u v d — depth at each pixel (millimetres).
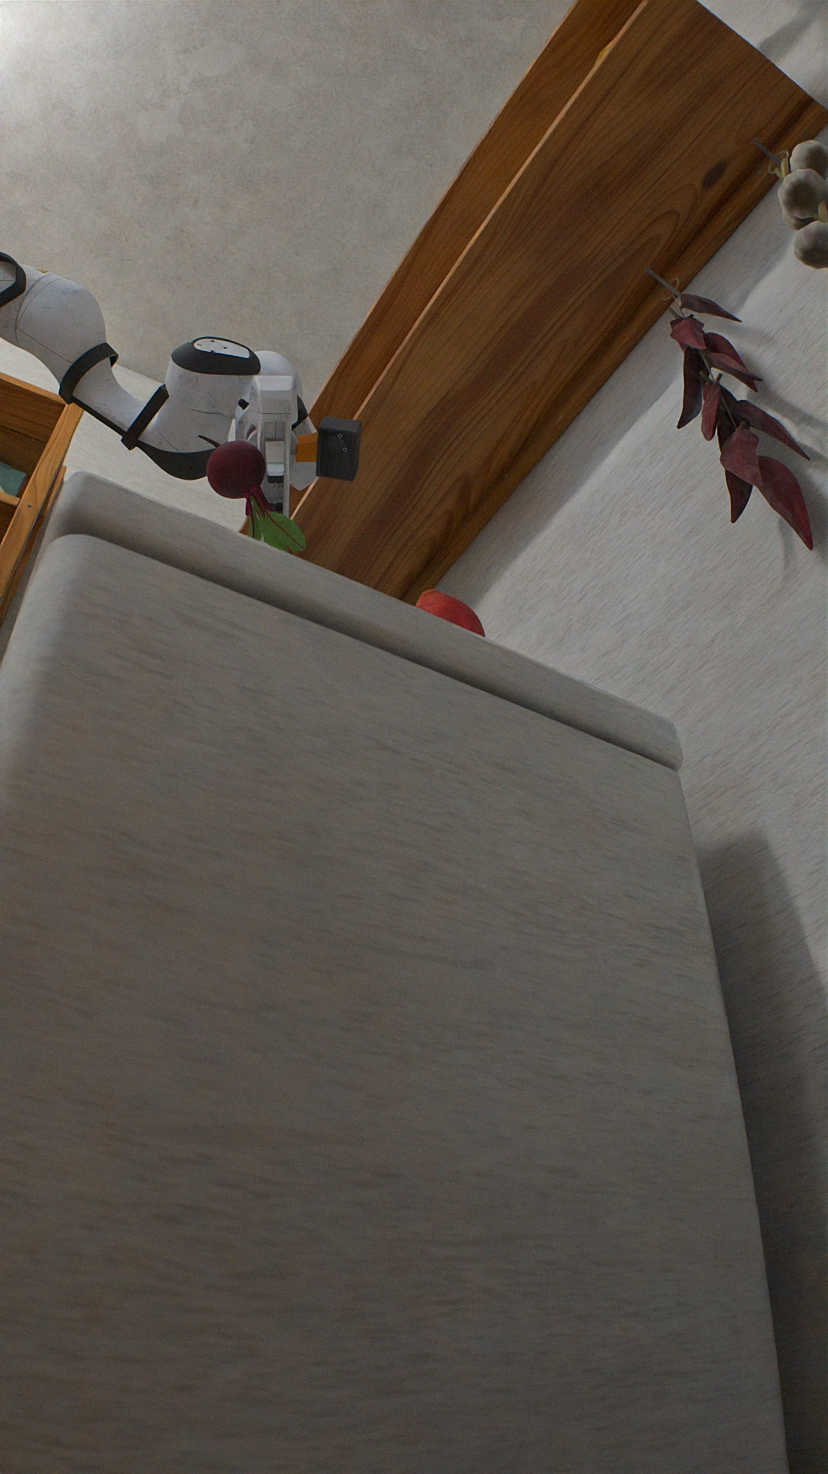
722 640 890
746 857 773
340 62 1637
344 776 556
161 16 1538
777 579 843
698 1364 448
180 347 1064
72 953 406
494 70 1653
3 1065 361
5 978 382
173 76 1641
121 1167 364
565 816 644
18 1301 310
